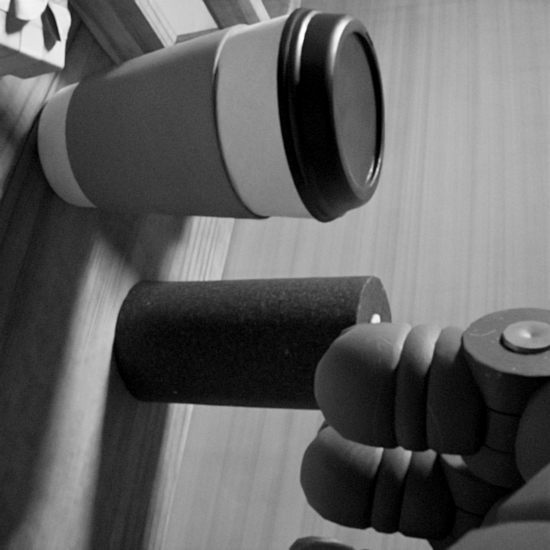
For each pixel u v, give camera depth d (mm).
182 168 211
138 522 289
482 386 70
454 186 350
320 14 205
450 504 83
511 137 352
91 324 267
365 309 254
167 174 215
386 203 359
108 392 275
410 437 74
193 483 321
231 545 299
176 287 285
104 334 274
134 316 279
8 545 217
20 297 231
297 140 193
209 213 228
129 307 283
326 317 249
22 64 194
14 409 226
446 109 375
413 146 371
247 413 329
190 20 327
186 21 324
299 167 197
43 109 243
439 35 405
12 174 228
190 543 306
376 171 232
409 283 332
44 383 240
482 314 312
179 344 269
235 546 299
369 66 229
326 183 201
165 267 317
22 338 231
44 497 236
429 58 398
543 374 65
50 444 241
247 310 262
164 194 222
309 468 89
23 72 202
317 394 79
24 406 230
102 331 273
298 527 293
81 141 224
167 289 285
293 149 194
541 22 383
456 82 382
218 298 271
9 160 227
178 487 322
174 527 313
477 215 337
